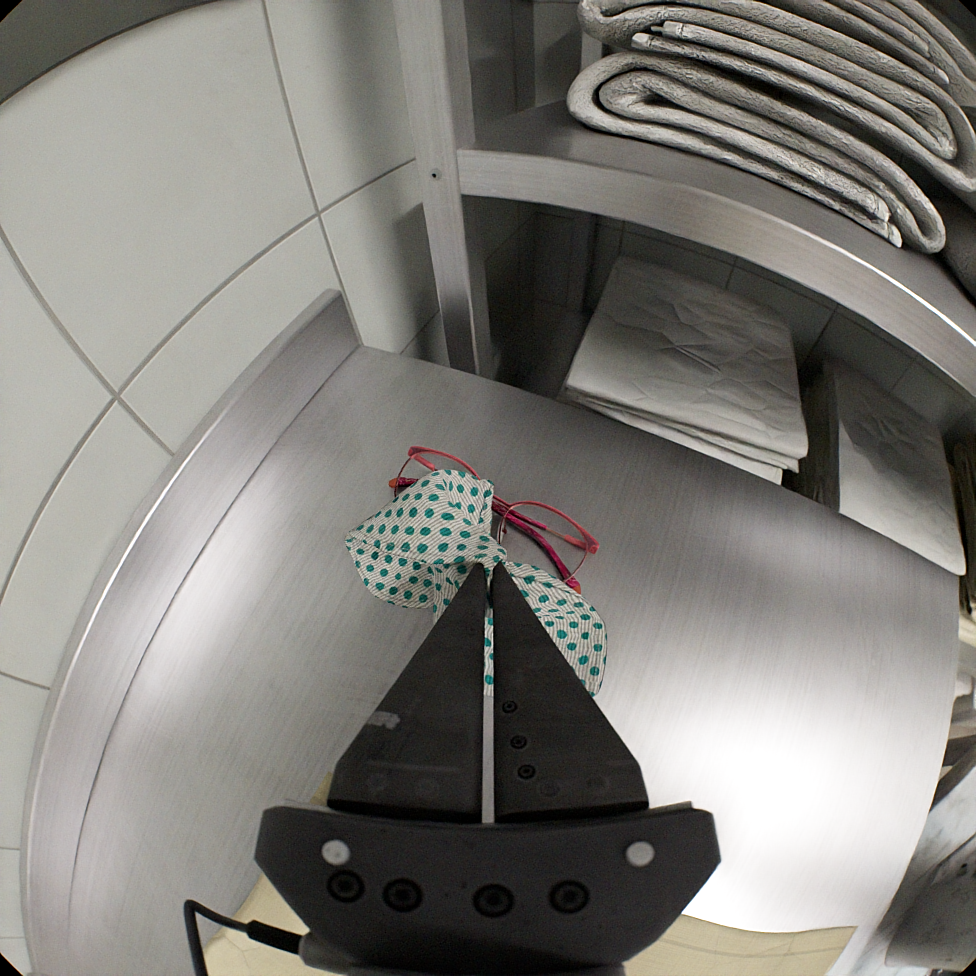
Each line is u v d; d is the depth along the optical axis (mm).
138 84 77
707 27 126
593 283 716
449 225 258
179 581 235
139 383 183
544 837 64
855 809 131
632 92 197
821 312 512
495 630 143
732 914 115
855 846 115
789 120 149
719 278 579
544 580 188
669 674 200
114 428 175
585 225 583
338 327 310
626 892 50
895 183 130
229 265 209
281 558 247
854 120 114
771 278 523
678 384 415
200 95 116
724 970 88
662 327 475
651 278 522
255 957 102
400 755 90
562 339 709
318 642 219
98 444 166
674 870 53
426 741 95
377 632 222
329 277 301
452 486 230
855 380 466
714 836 61
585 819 78
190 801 161
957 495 413
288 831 61
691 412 390
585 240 608
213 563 246
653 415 417
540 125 245
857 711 167
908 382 481
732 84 149
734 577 224
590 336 459
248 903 127
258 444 276
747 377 430
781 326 468
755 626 207
